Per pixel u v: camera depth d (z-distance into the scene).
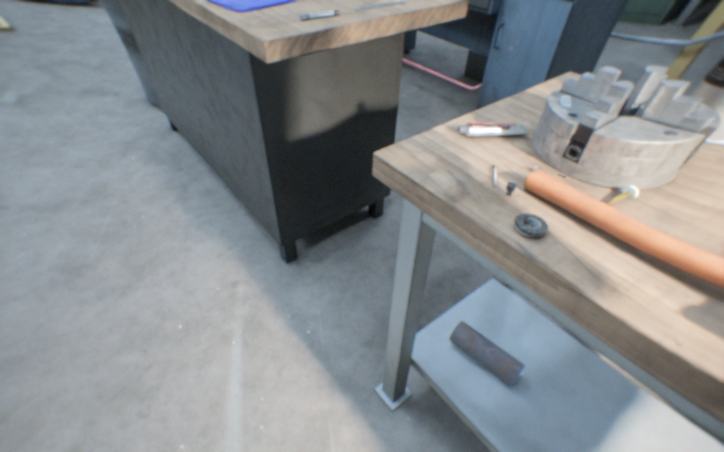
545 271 0.453
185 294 1.404
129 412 1.105
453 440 1.062
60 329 1.298
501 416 0.926
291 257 1.513
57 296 1.394
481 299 1.176
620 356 0.469
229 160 1.519
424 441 1.059
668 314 0.409
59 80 2.714
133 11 1.757
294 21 0.889
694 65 3.081
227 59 1.113
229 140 1.413
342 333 1.296
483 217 0.515
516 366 0.951
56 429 1.088
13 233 1.623
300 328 1.307
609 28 2.169
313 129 1.233
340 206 1.517
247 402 1.125
